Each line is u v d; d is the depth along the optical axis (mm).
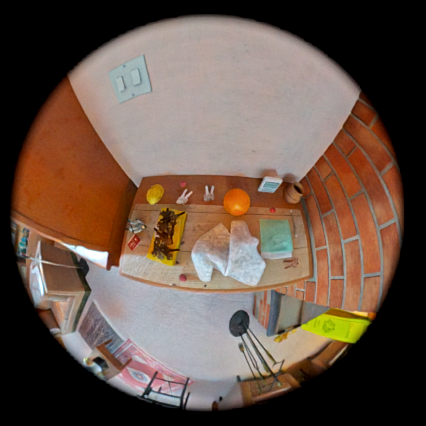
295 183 381
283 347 522
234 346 634
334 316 329
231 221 402
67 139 119
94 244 286
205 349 628
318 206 339
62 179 143
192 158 409
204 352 607
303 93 120
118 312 749
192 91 182
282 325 443
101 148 278
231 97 194
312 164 340
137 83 126
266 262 338
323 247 291
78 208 219
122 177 445
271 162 389
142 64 83
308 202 397
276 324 455
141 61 74
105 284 879
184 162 429
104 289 849
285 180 473
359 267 105
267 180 381
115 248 403
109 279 915
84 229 245
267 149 337
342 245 199
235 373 406
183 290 312
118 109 185
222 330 739
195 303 876
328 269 237
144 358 475
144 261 345
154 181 487
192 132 305
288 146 302
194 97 198
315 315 417
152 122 258
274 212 390
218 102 211
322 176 297
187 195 443
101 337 479
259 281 313
